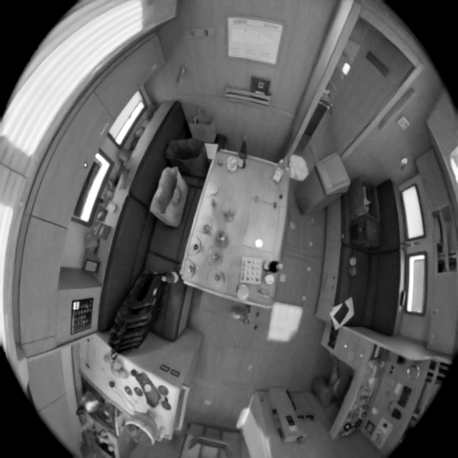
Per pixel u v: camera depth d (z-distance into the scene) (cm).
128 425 41.5
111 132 88.3
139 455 56.9
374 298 106.2
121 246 95.1
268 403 115.9
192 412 127.1
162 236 132.5
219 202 112.2
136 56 52.5
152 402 57.8
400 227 92.9
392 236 97.5
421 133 42.2
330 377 134.6
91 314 68.6
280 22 43.1
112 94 51.9
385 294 92.3
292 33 47.6
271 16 41.5
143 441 38.8
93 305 71.6
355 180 134.6
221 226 108.2
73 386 50.3
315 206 156.3
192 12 43.6
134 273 115.3
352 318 113.6
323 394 108.5
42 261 32.1
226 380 141.2
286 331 154.8
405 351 38.5
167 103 121.4
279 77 80.9
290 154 155.1
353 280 122.4
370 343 73.6
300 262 172.8
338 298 121.9
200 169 131.1
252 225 108.3
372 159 102.0
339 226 149.6
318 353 145.6
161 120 113.4
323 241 178.2
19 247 19.5
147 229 127.1
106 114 54.3
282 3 32.0
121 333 68.2
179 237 132.8
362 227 114.3
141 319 78.7
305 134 218.3
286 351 148.9
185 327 154.5
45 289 32.9
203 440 93.5
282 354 148.2
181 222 135.5
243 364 146.4
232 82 96.0
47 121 17.4
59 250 43.2
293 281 168.0
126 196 97.9
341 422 55.8
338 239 147.5
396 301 76.6
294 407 102.9
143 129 120.4
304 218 184.8
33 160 16.8
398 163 82.9
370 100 64.5
